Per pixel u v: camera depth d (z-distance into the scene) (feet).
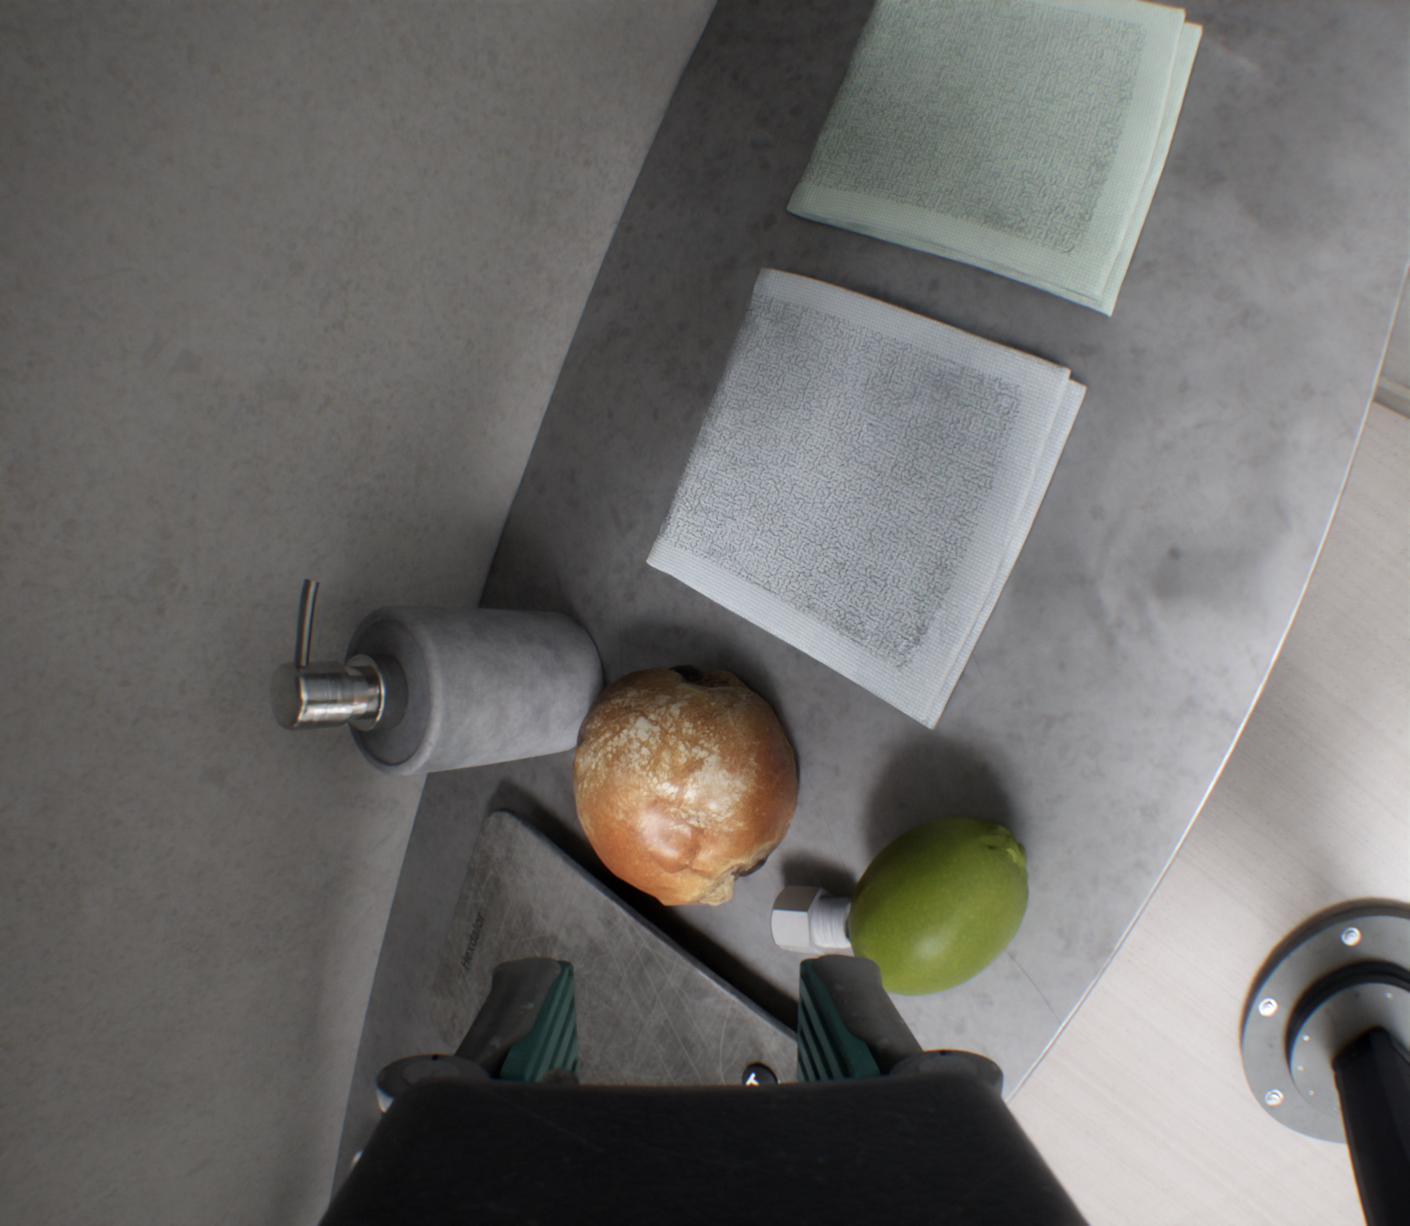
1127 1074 3.709
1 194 0.688
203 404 1.024
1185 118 0.909
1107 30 0.928
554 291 1.403
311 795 1.460
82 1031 1.189
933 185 1.084
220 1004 1.453
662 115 1.383
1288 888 3.354
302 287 1.062
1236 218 0.885
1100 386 0.997
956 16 1.050
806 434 1.189
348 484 1.267
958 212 1.062
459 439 1.396
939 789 1.106
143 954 1.262
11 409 0.804
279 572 1.234
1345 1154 3.007
